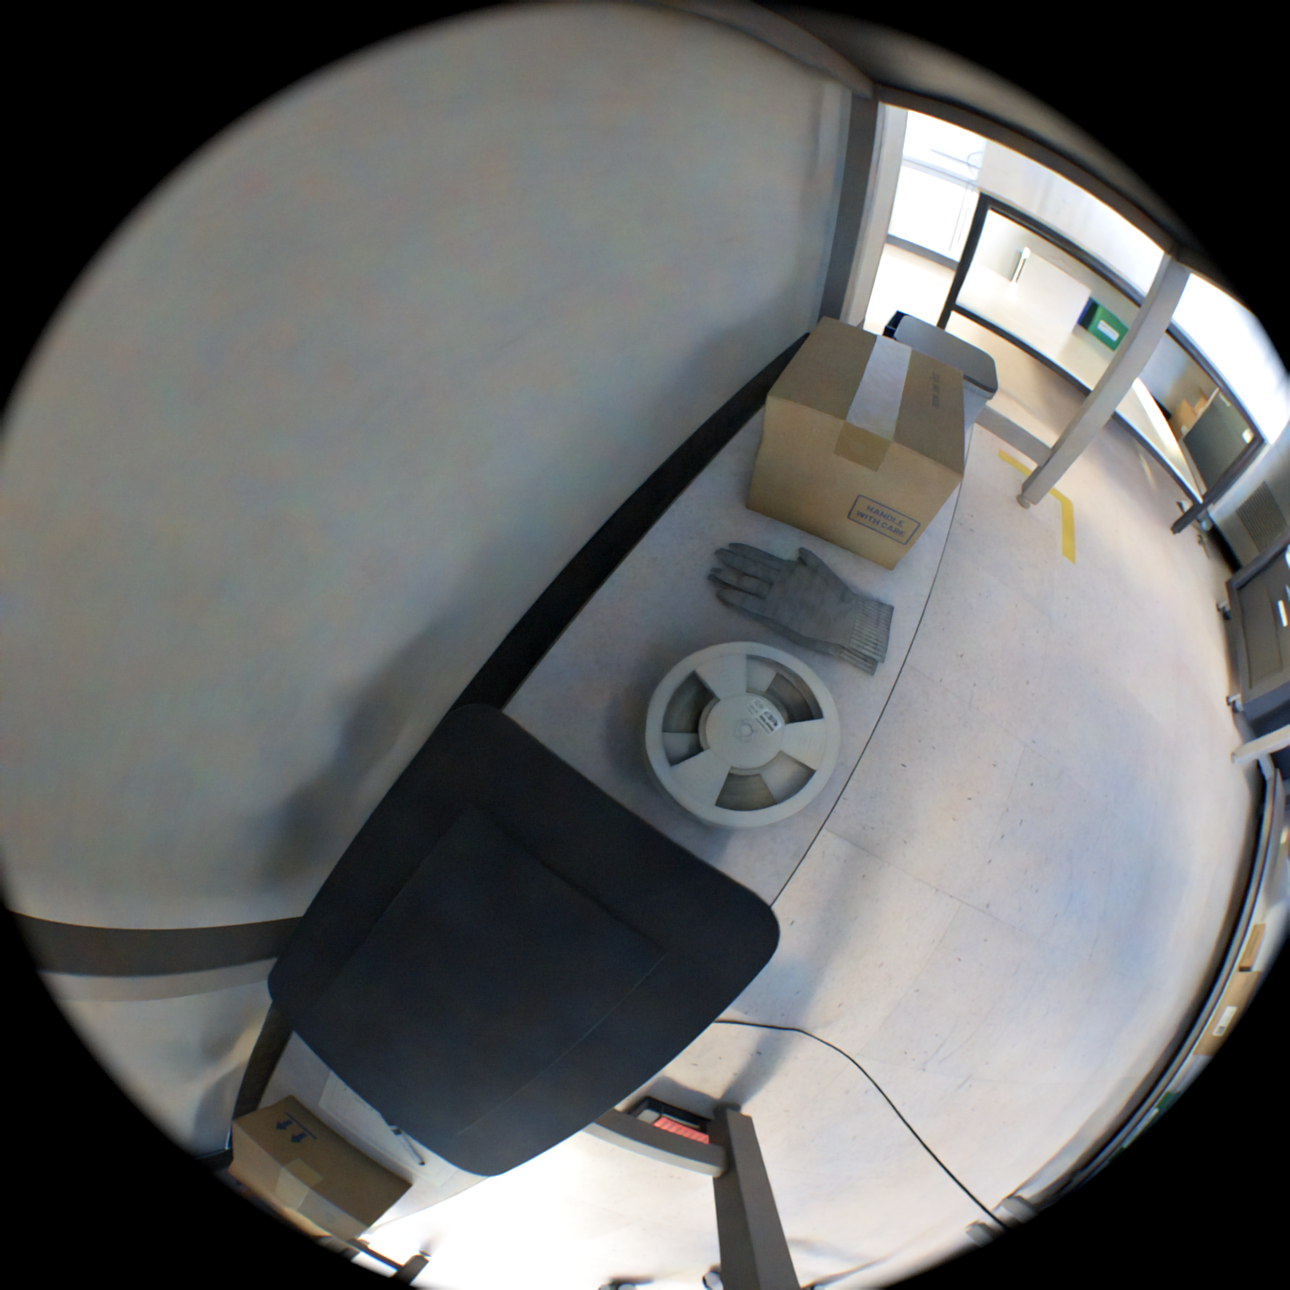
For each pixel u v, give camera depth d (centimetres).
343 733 37.7
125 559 11.2
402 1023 19.2
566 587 64.2
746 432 56.9
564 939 22.1
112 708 12.4
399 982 20.5
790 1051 42.6
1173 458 60.5
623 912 22.8
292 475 20.7
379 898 23.0
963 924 47.4
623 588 48.0
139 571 12.6
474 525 40.5
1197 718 51.6
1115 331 89.9
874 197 42.3
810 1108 37.1
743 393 77.3
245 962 19.5
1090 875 45.7
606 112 13.2
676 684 40.0
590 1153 34.5
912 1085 35.9
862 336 40.2
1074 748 55.5
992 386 38.6
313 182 6.3
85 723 10.0
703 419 70.5
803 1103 37.7
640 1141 25.6
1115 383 34.7
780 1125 36.0
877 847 53.9
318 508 24.1
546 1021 19.9
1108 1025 27.2
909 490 36.0
